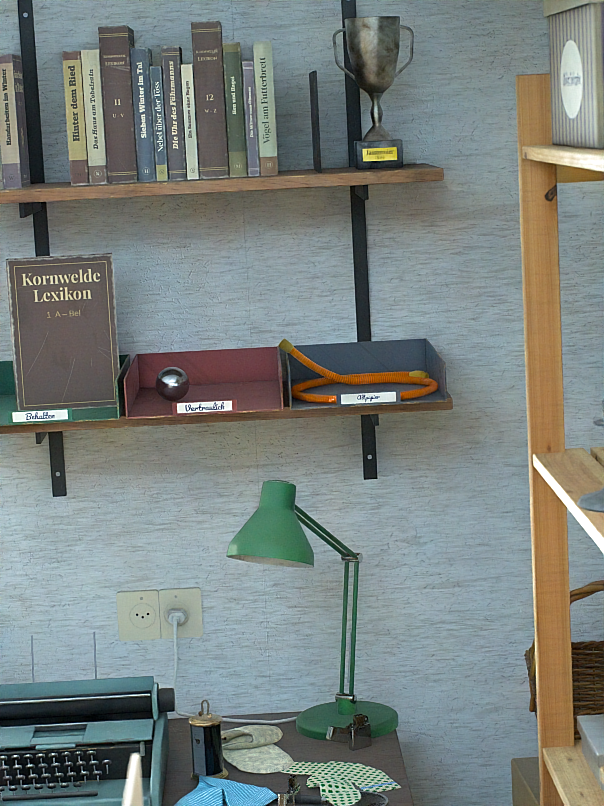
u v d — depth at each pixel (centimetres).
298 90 329.2
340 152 331.0
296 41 328.0
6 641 342.0
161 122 307.8
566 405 338.4
